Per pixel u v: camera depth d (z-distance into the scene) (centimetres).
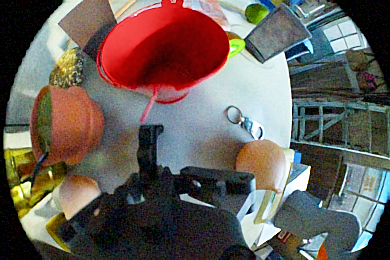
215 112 16.0
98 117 10.0
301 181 38.4
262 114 18.3
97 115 9.8
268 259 66.1
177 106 14.6
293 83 117.0
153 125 12.8
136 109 13.2
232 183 5.2
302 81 100.2
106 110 12.0
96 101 11.3
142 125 13.0
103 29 5.6
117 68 6.3
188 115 15.1
